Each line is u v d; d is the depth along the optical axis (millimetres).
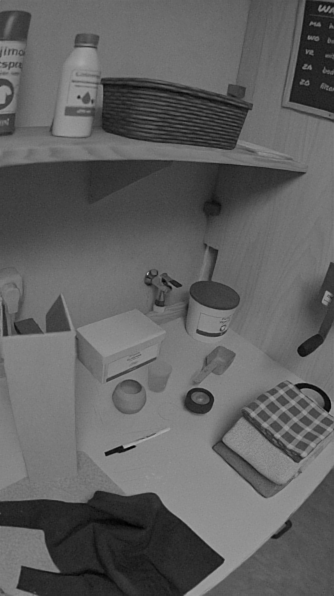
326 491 1515
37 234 710
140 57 637
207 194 993
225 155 565
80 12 496
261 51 747
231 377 879
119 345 776
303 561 1150
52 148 373
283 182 827
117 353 762
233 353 906
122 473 594
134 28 585
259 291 962
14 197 634
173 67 701
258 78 784
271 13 676
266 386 866
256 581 1070
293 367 924
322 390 840
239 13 709
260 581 1069
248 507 558
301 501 573
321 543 1233
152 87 455
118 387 713
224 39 735
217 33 712
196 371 880
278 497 581
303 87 696
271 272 919
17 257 703
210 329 960
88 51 393
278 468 548
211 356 899
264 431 596
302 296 862
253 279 969
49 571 390
